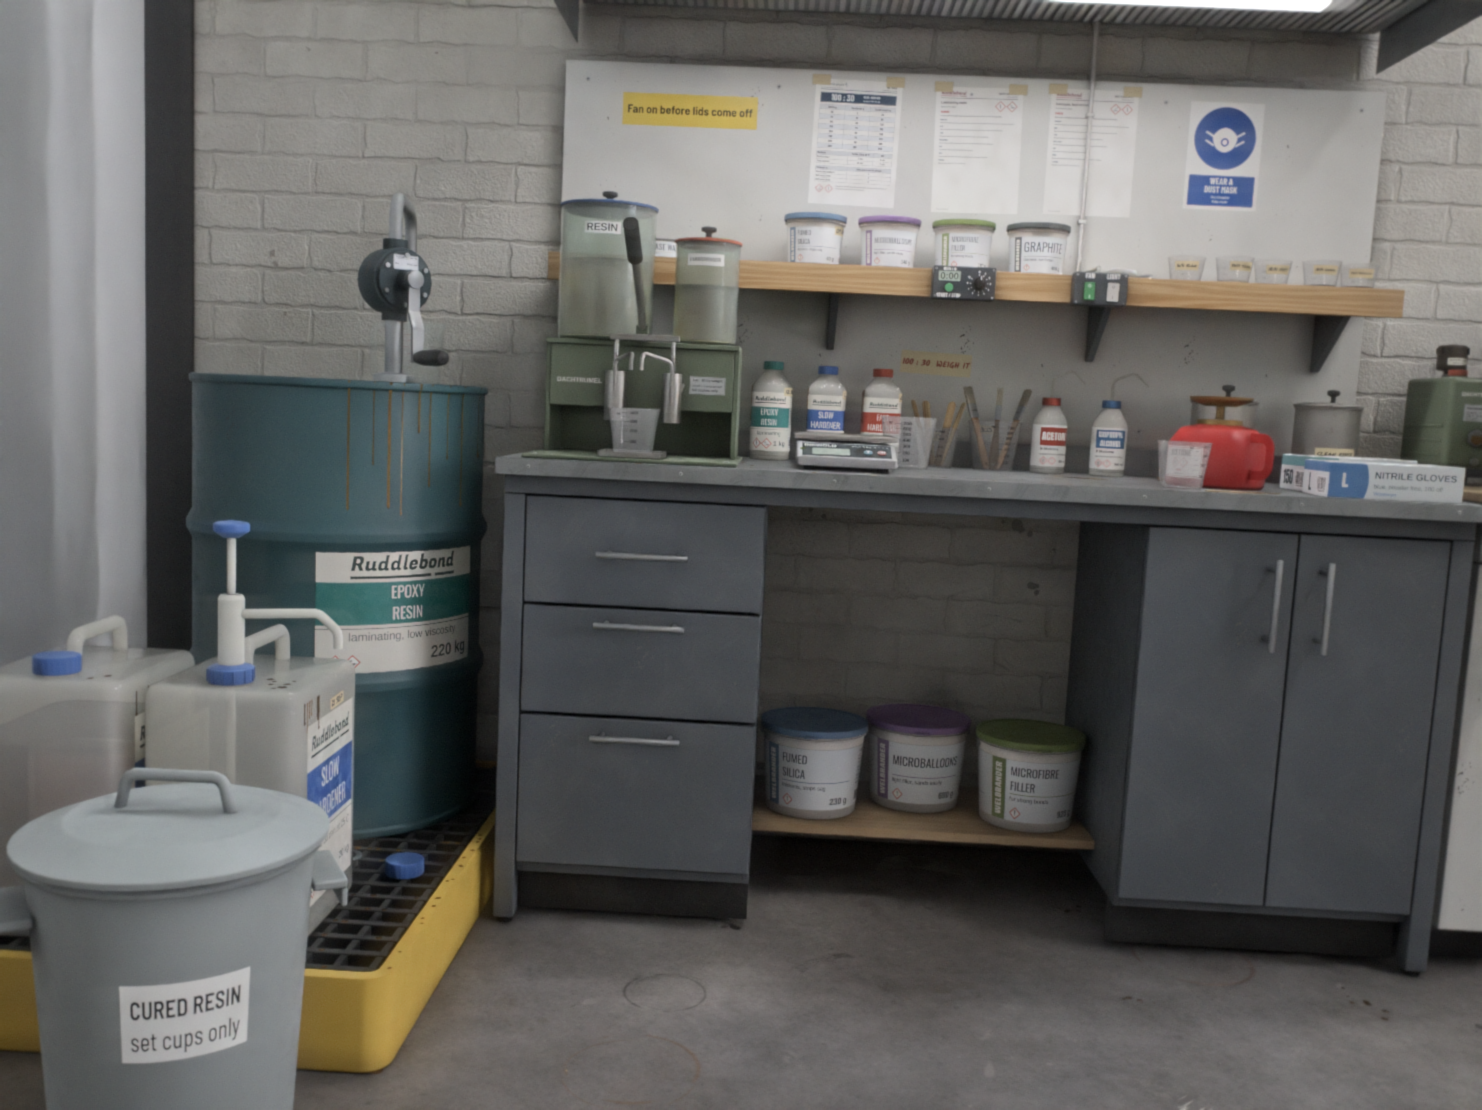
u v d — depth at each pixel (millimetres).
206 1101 1533
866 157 2847
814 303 2887
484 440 2977
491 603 3019
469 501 2598
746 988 2248
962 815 2739
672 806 2438
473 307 2944
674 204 2873
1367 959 2501
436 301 2945
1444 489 2332
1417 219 2851
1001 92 2821
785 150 2852
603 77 2848
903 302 2880
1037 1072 2007
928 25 2840
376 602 2435
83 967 1475
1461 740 2407
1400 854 2400
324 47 2890
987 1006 2224
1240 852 2410
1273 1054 2102
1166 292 2661
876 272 2677
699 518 2375
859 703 3016
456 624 2584
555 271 2699
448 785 2610
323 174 2922
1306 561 2346
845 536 2973
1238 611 2360
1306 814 2398
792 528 2975
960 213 2854
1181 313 2862
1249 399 2459
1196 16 2711
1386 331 2880
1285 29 2792
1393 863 2403
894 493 2358
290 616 1947
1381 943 2482
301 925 1629
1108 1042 2115
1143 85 2810
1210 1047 2115
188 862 1482
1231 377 2873
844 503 2363
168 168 2925
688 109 2849
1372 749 2380
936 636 2992
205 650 2489
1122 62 2835
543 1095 1872
